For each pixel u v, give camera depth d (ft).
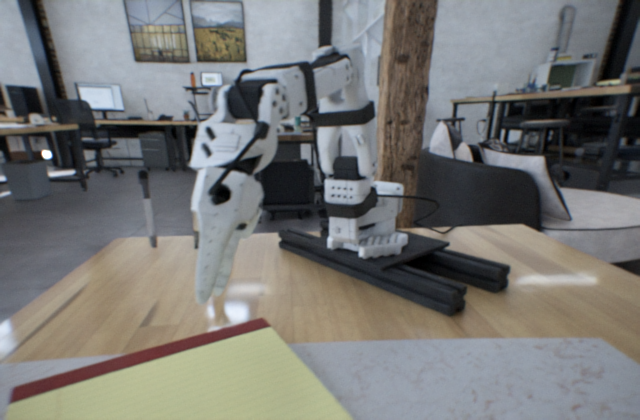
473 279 1.776
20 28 22.249
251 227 1.148
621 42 22.958
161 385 1.163
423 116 9.585
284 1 22.209
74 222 12.657
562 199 6.854
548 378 1.212
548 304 1.636
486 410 1.087
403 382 1.185
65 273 8.829
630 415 1.093
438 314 1.561
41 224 12.482
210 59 22.810
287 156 18.211
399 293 1.697
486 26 23.056
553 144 16.496
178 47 22.591
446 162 7.452
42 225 12.378
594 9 23.156
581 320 1.524
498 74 23.810
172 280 1.919
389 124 9.609
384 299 1.683
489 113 16.775
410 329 1.460
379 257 1.801
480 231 2.535
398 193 1.940
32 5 21.787
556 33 23.373
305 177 12.170
